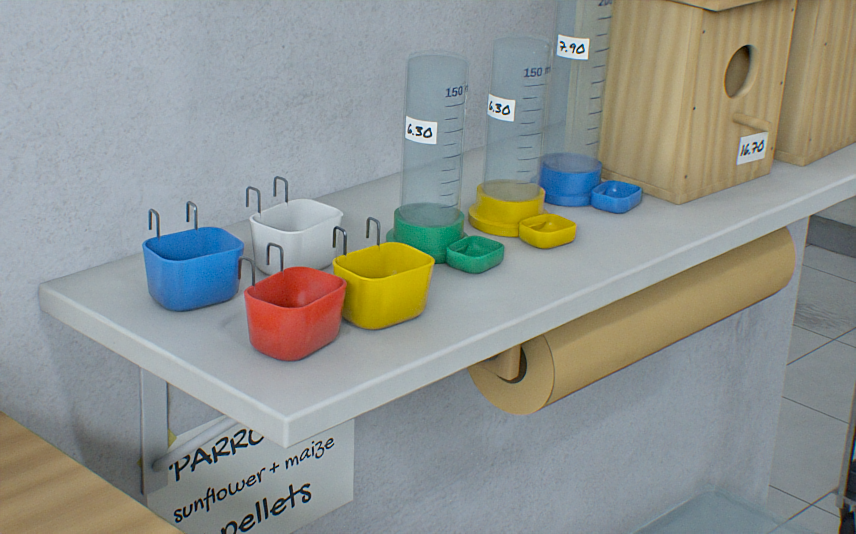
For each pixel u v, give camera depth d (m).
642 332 1.164
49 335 1.017
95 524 0.846
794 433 3.745
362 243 1.071
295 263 0.996
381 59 1.163
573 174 1.141
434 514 1.386
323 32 1.112
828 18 1.201
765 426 1.801
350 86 1.148
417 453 1.341
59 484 0.883
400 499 1.343
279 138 1.112
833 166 1.247
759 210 1.151
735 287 1.245
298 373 0.887
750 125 1.158
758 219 1.141
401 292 0.936
